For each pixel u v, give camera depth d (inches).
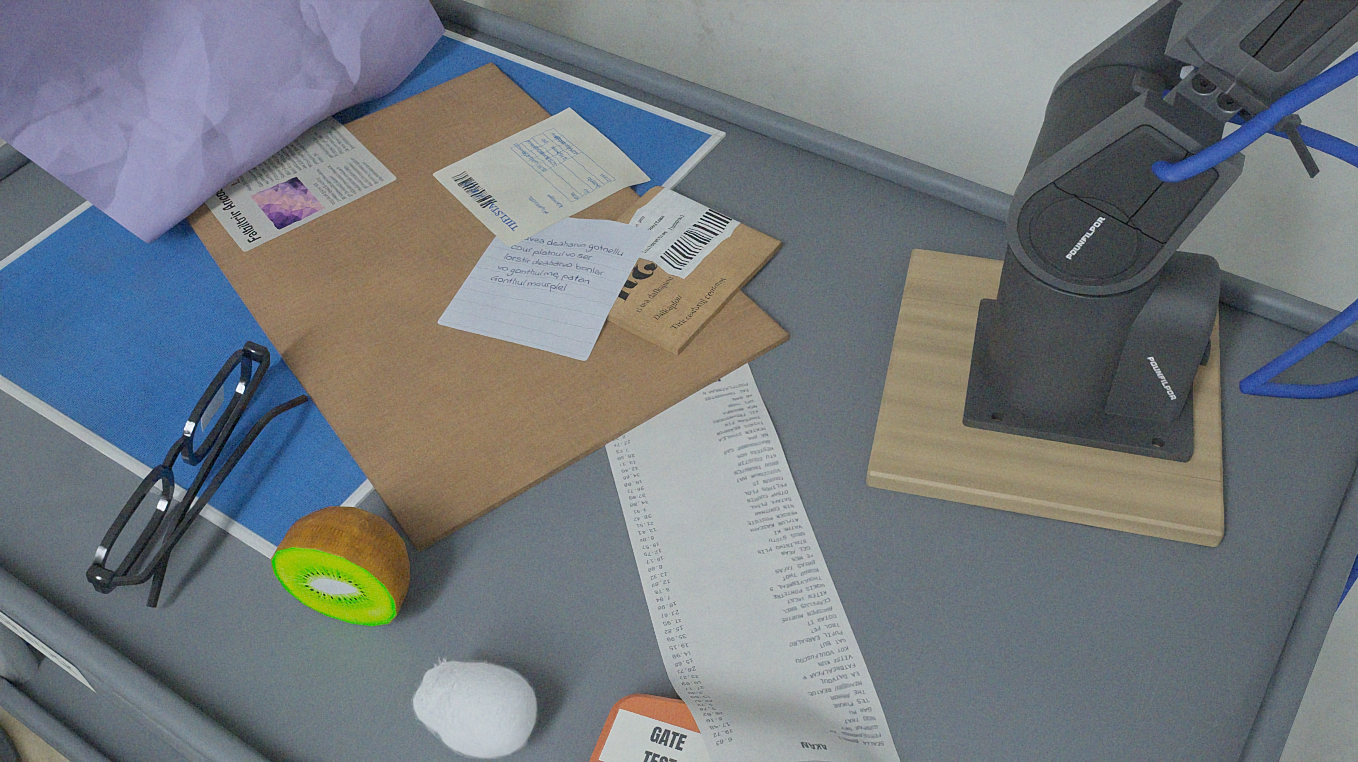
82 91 24.88
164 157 26.24
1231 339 24.69
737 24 35.95
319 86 28.37
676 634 20.90
